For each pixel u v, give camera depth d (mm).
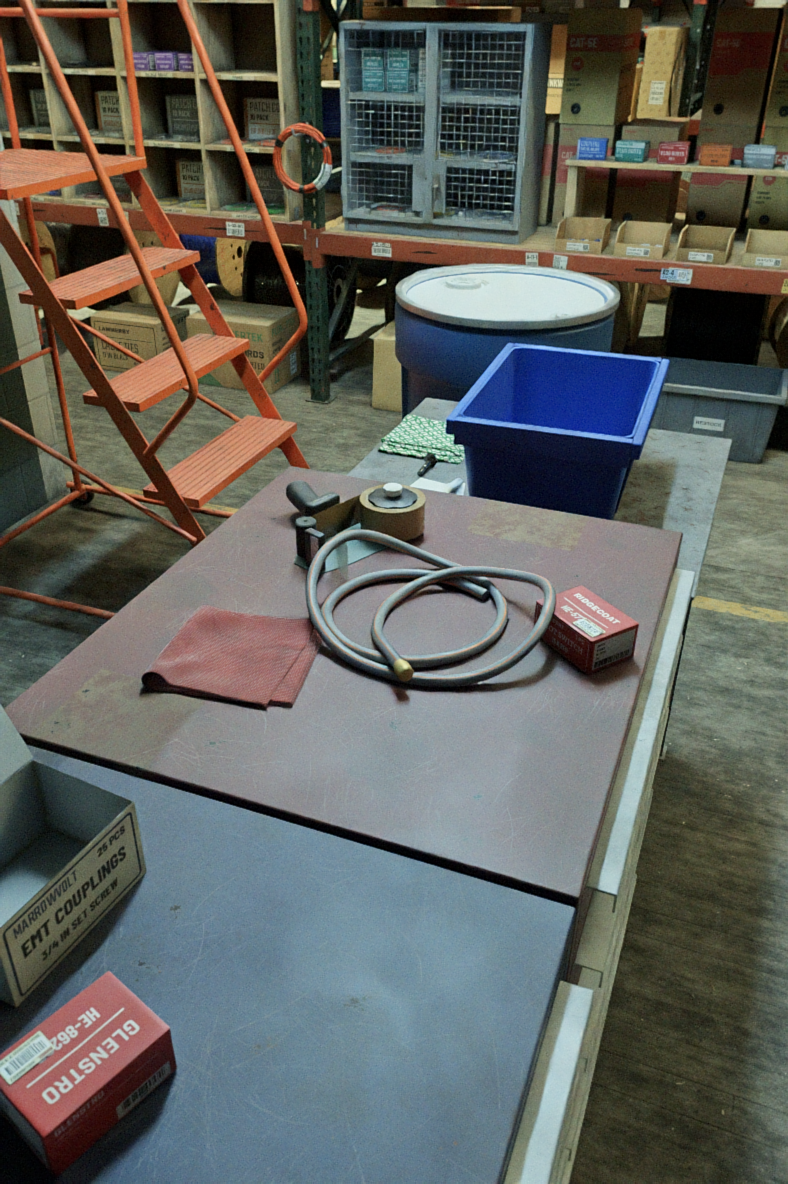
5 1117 696
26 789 901
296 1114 704
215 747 1048
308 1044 750
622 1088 1748
